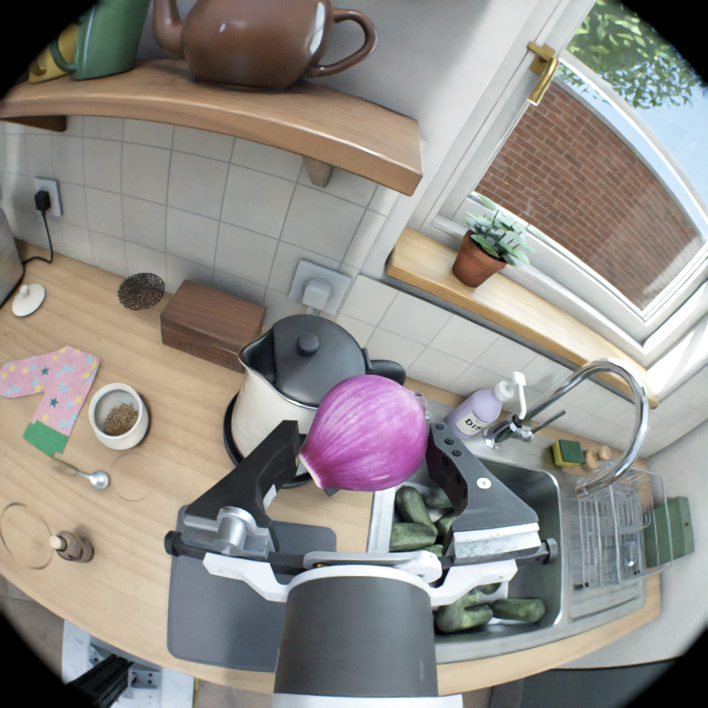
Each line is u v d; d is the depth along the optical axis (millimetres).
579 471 733
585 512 635
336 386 201
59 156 350
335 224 457
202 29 142
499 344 592
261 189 423
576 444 730
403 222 451
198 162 390
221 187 422
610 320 667
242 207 447
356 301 563
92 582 277
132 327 524
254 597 366
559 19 245
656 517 676
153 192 427
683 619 427
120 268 555
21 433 330
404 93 311
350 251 490
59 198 416
